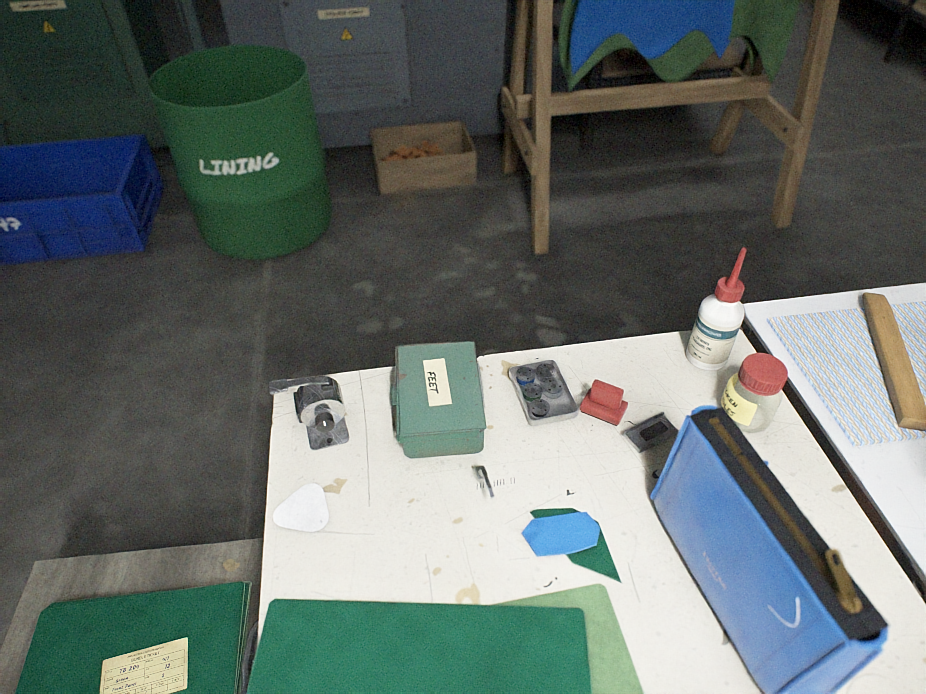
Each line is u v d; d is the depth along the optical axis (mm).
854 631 402
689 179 2444
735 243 2157
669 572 559
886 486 616
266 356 1814
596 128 2740
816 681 439
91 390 1733
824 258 2094
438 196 2383
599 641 517
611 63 2473
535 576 558
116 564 913
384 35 2275
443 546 579
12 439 1621
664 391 704
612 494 614
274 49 2054
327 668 504
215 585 871
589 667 502
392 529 591
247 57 2091
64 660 805
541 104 1889
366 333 1875
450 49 2351
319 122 2463
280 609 537
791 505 465
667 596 544
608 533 586
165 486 1518
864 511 621
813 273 2041
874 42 3366
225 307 1963
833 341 748
